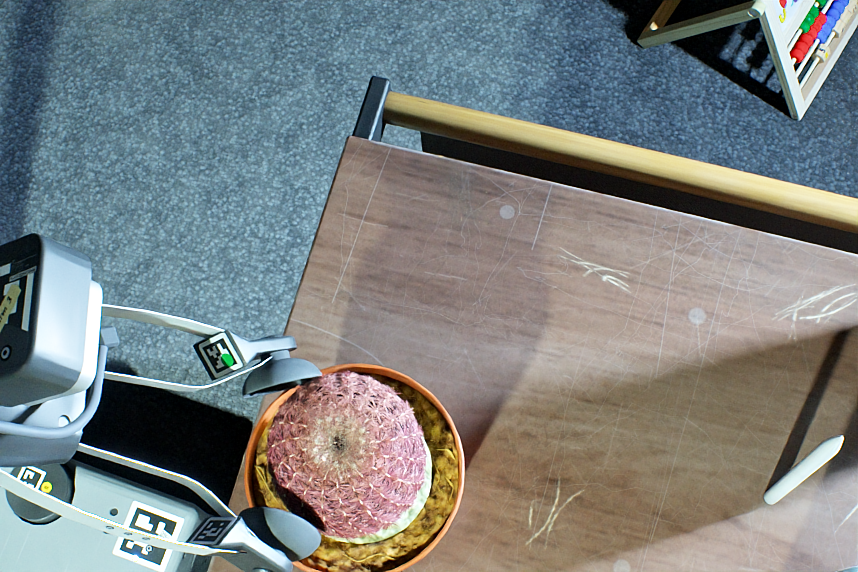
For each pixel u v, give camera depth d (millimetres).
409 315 771
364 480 582
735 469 731
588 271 774
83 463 1384
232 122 1668
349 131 1655
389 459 585
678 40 1673
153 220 1630
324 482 584
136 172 1653
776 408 741
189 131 1668
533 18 1695
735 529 720
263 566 577
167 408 1549
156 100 1685
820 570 709
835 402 740
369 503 586
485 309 769
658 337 758
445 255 782
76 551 1337
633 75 1660
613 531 723
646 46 1661
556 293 770
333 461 584
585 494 731
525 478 736
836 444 579
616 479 733
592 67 1667
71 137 1674
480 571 720
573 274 774
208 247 1613
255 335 1573
